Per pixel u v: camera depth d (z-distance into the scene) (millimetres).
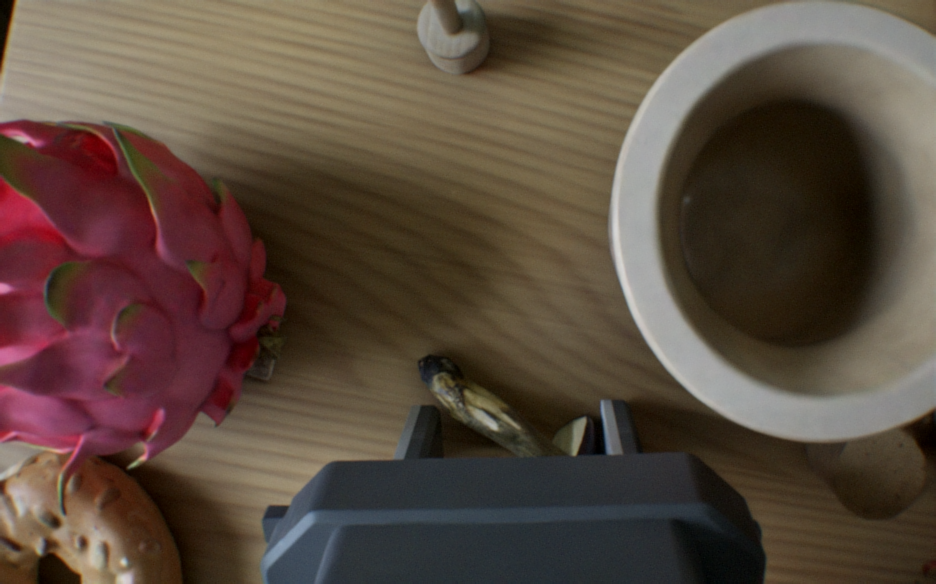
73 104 294
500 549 190
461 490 207
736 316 269
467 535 195
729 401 191
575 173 285
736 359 194
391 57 286
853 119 216
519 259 288
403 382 293
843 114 218
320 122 289
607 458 216
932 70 184
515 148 285
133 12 290
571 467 213
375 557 190
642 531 192
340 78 287
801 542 288
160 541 283
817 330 243
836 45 186
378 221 290
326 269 292
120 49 291
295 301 294
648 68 280
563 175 285
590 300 287
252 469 299
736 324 266
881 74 190
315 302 293
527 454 270
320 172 290
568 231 286
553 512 198
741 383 191
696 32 278
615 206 190
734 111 203
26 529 277
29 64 294
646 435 289
